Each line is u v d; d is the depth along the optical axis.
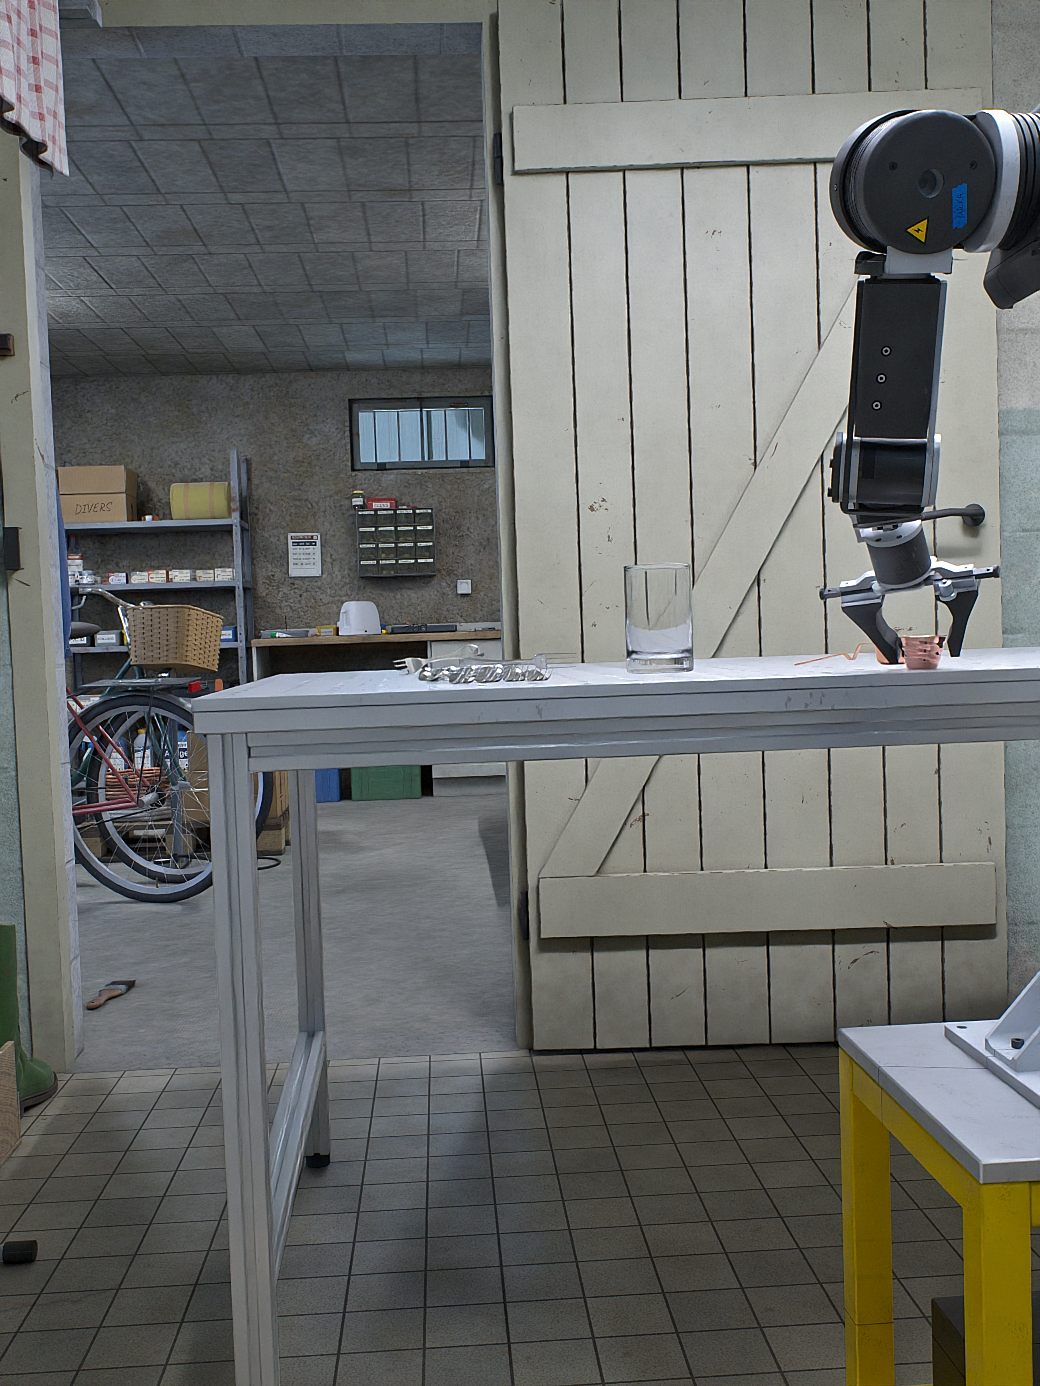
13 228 2.649
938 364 1.086
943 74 2.622
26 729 2.696
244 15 2.654
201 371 7.449
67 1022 2.755
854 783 2.692
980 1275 0.933
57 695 2.778
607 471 2.668
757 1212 1.973
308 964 2.188
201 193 4.504
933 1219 1.930
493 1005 3.119
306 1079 1.946
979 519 2.638
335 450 7.601
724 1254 1.844
